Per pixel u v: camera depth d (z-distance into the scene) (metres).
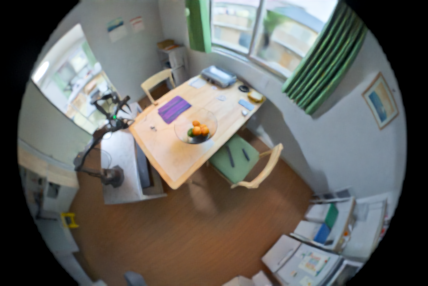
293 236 1.001
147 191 1.128
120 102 0.533
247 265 0.861
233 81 1.007
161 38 1.209
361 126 0.319
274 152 0.787
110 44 0.666
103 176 0.539
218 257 0.940
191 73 1.622
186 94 0.987
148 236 1.001
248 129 1.664
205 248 0.999
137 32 0.832
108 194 0.652
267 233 1.071
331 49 0.228
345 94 0.354
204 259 0.921
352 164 0.511
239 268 0.844
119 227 0.975
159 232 1.049
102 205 1.062
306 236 0.755
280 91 0.855
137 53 1.138
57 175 0.565
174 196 1.263
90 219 0.879
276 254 0.754
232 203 1.254
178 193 1.281
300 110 0.815
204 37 0.831
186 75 1.641
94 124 1.653
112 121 0.458
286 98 0.856
